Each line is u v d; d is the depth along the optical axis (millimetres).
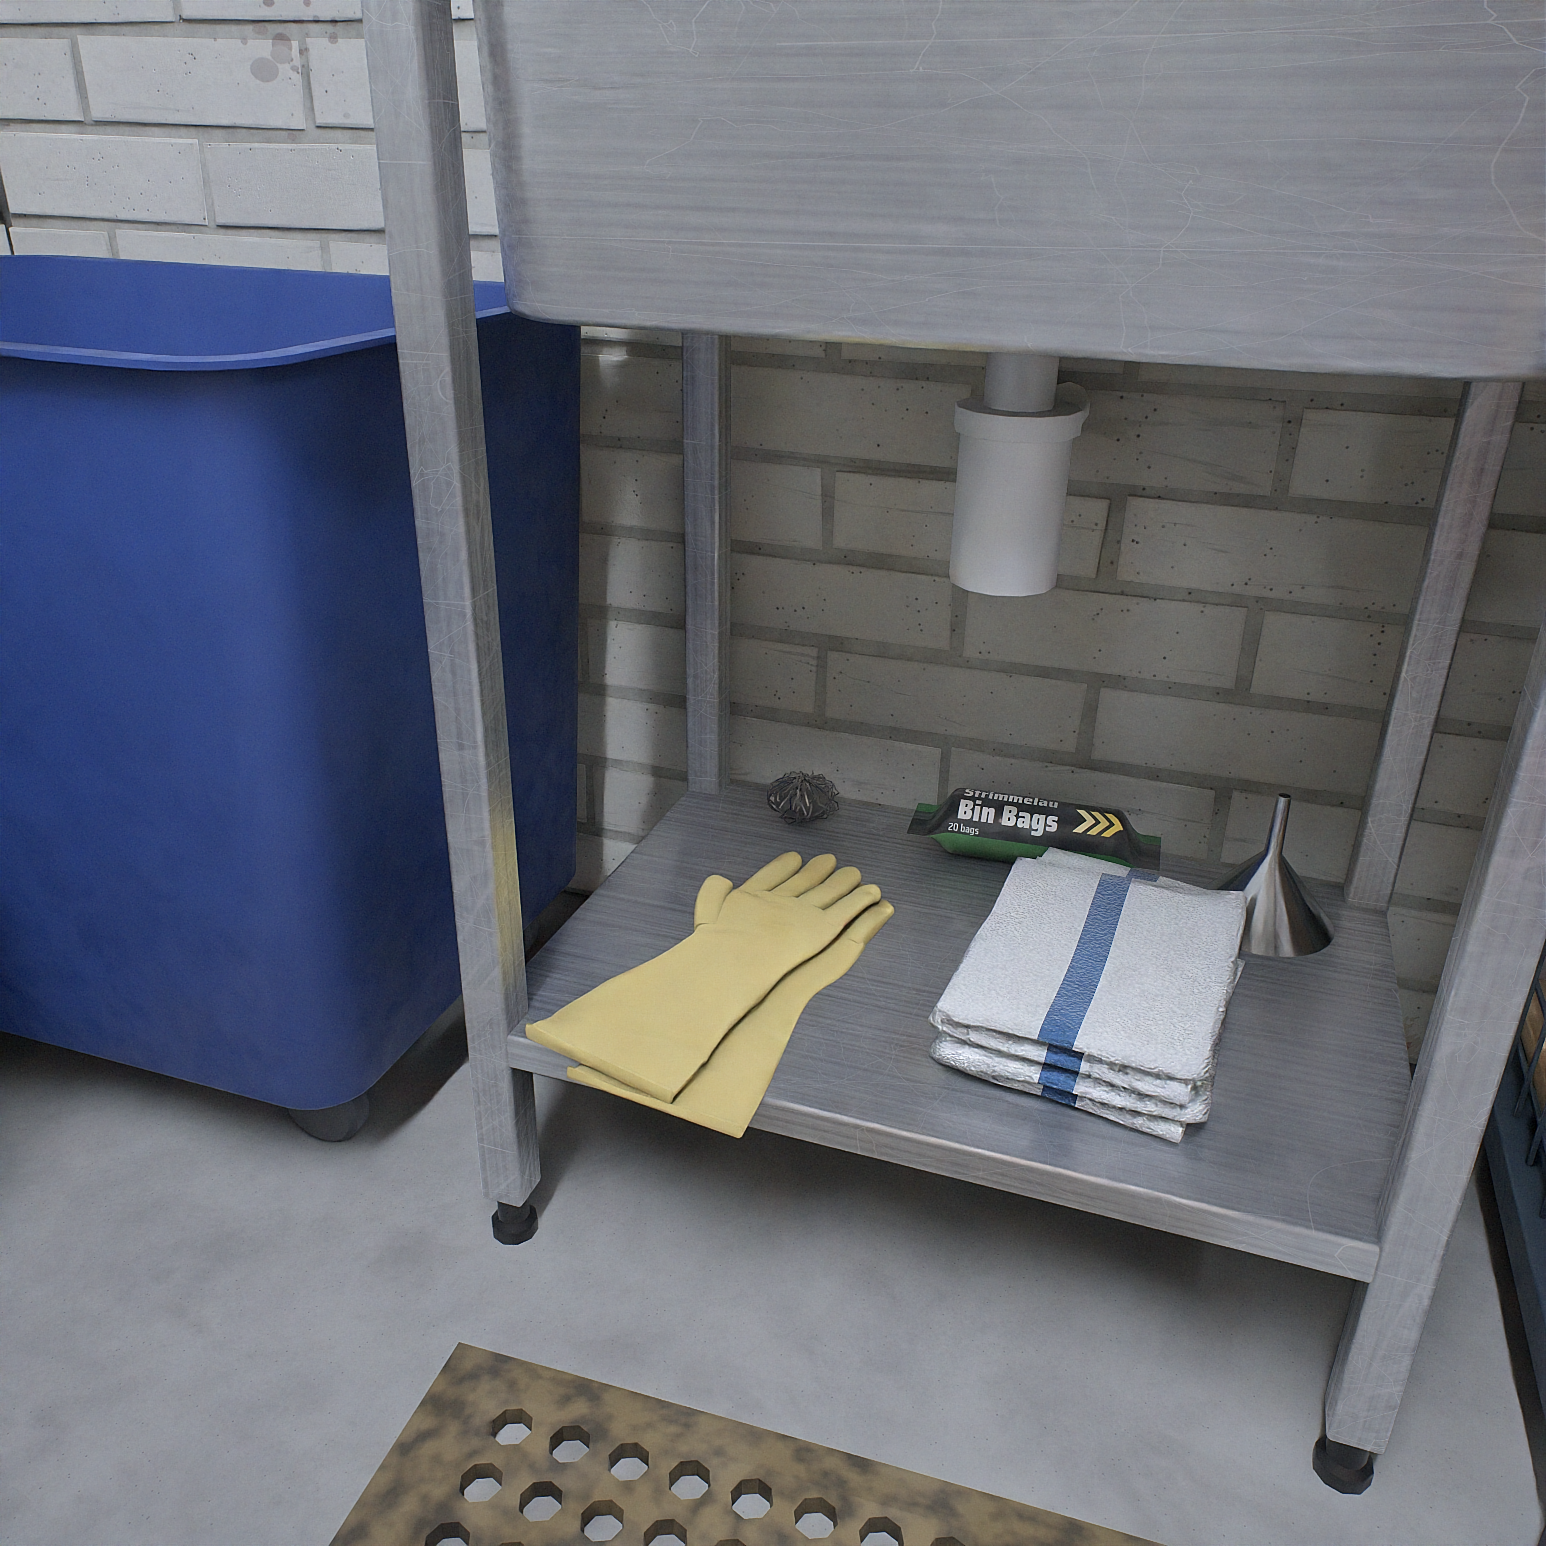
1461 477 838
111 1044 928
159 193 1142
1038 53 523
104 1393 781
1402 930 1040
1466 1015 603
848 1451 754
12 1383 787
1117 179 533
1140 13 506
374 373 763
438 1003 983
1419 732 909
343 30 1034
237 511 697
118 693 772
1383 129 497
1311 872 1046
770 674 1134
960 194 555
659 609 1145
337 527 758
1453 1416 784
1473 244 503
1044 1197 725
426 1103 1018
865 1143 752
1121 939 833
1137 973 799
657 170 592
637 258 612
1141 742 1048
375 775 844
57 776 822
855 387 1010
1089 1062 741
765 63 558
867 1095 768
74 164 1157
